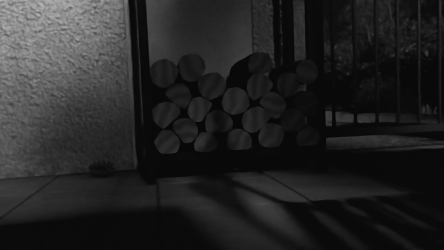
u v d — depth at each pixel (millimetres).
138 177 1393
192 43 1575
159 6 1550
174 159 1259
